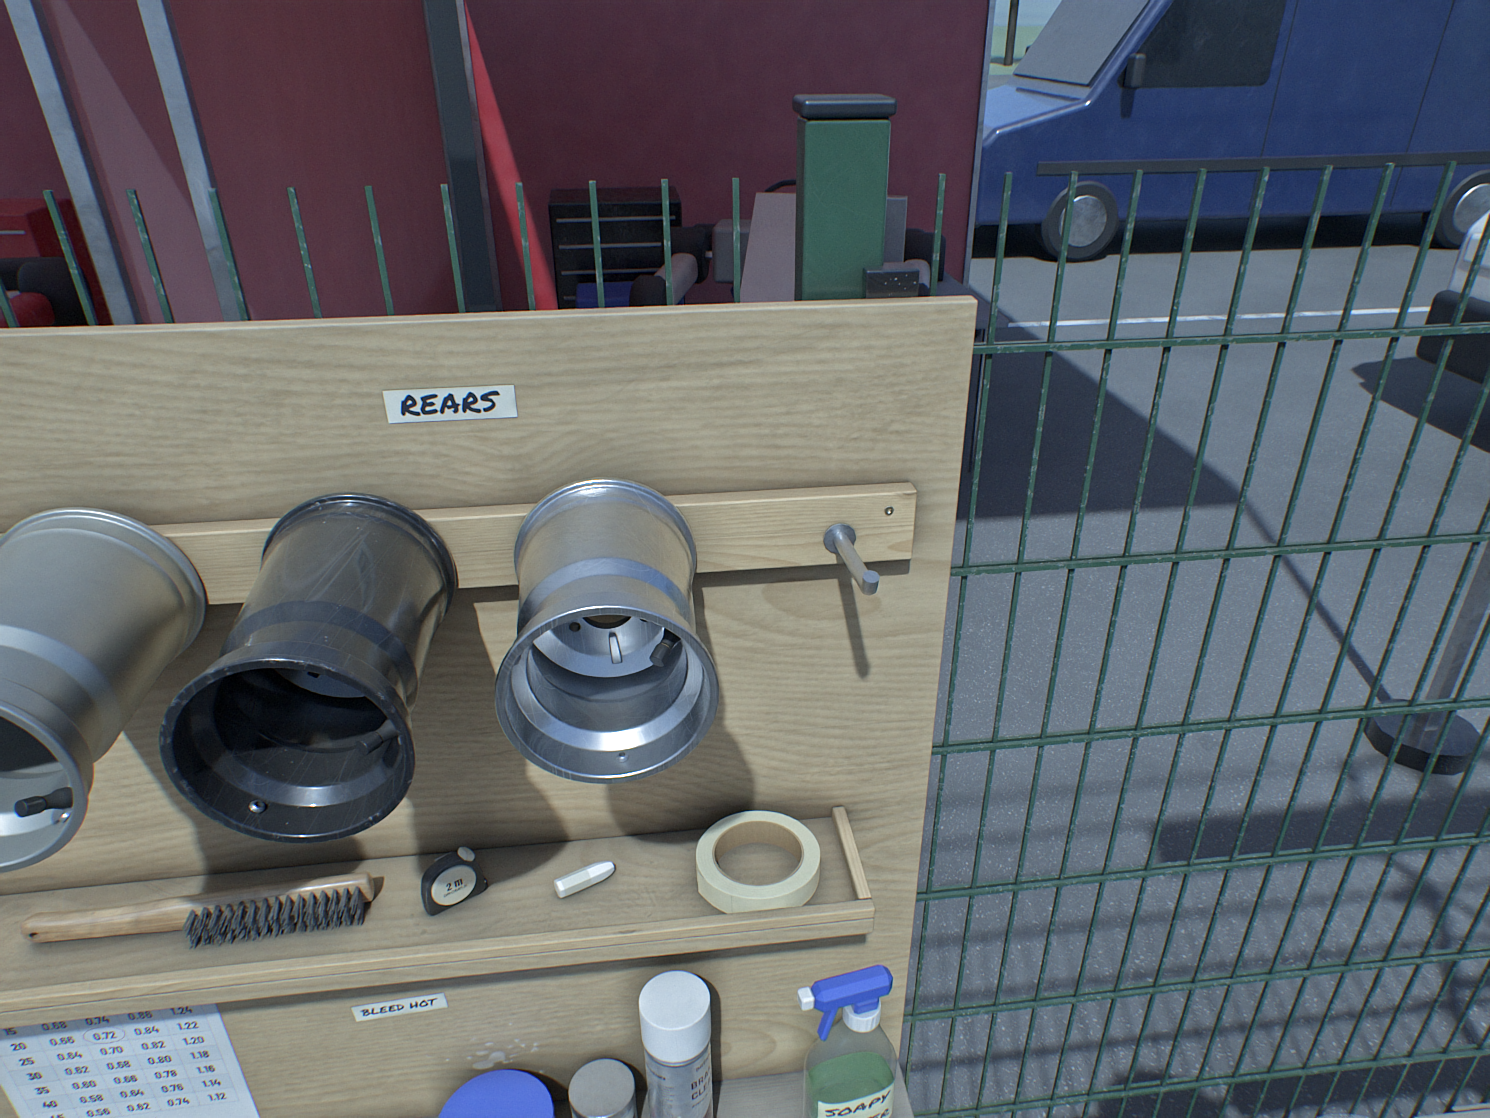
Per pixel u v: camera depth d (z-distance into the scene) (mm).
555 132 5986
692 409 755
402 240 4583
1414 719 3037
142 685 673
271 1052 1031
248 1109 1067
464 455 750
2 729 678
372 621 630
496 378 725
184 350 688
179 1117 1059
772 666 878
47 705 573
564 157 6056
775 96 6034
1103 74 8139
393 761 631
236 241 2588
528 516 751
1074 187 757
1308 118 8470
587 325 715
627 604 601
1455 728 2999
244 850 902
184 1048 1011
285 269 2950
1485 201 8976
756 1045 1125
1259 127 8453
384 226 4278
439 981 1013
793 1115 1113
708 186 6250
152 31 1757
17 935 850
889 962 1086
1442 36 8296
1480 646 1035
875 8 5884
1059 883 1120
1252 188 8695
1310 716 1050
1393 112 8539
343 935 847
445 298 5643
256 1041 1021
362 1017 1023
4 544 690
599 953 839
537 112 5927
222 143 2538
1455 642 2854
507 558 774
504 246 6262
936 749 1006
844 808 963
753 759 926
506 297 6412
